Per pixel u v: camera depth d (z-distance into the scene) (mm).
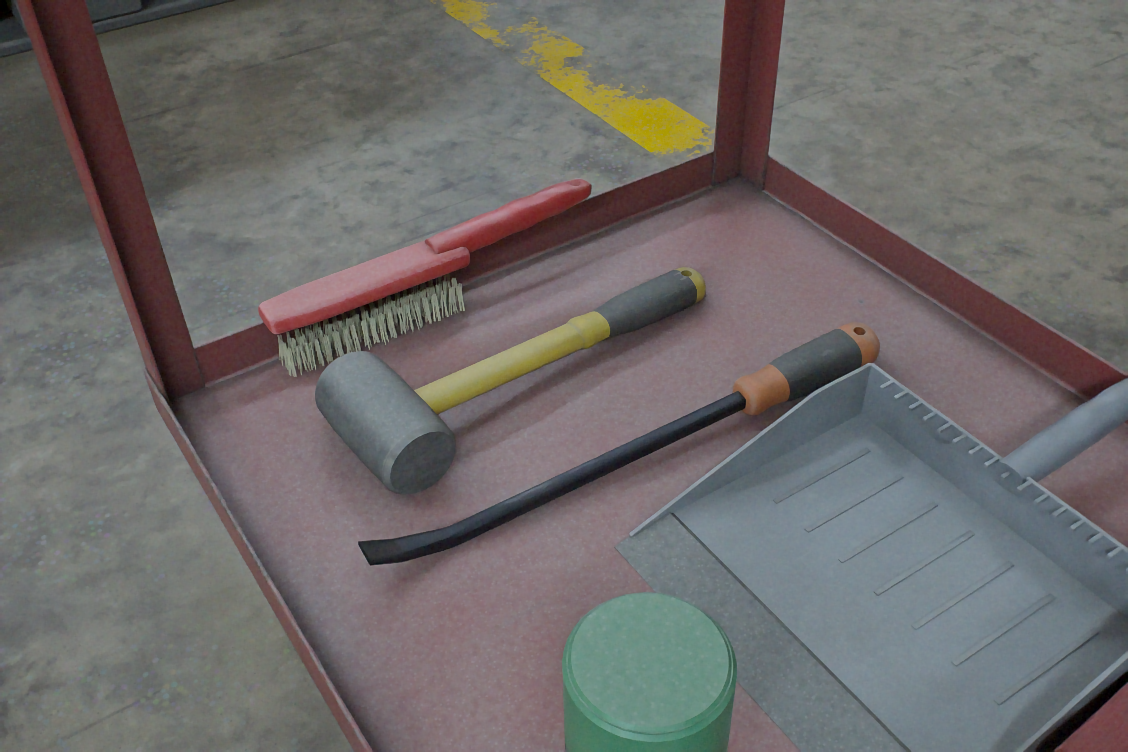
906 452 765
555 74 1555
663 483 752
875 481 744
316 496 750
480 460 772
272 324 802
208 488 728
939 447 739
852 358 808
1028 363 836
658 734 393
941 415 726
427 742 610
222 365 837
